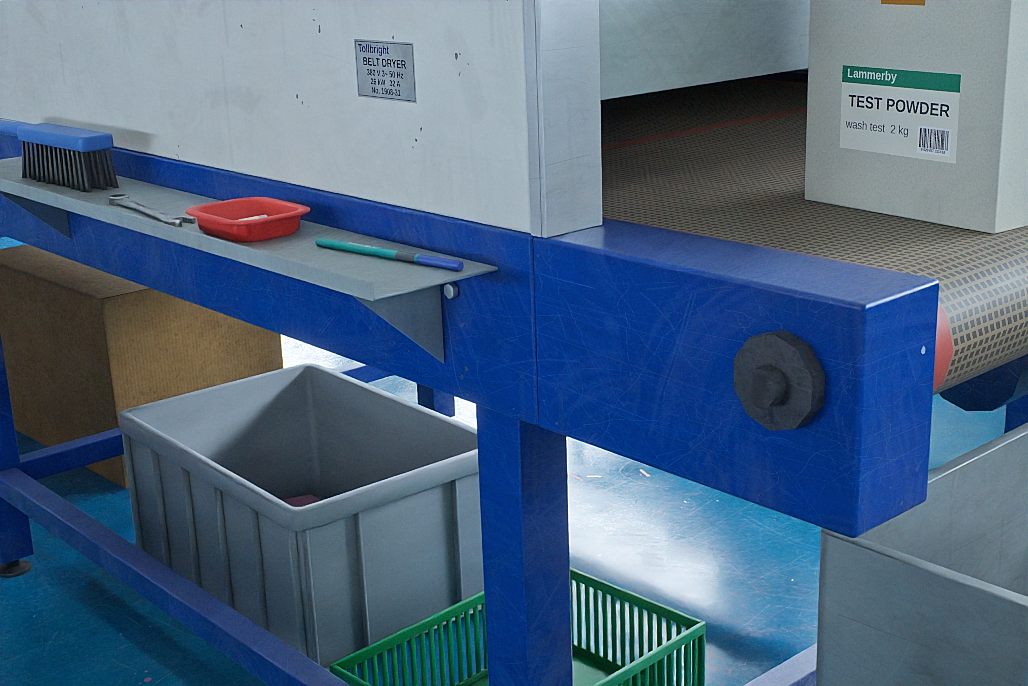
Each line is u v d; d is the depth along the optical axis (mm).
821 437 911
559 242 1063
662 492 2669
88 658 2134
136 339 2726
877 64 1141
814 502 928
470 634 1995
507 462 1240
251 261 1166
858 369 876
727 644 2107
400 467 2425
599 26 1076
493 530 1280
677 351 993
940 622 934
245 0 1320
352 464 2555
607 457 2851
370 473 2511
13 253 3062
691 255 1001
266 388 2552
